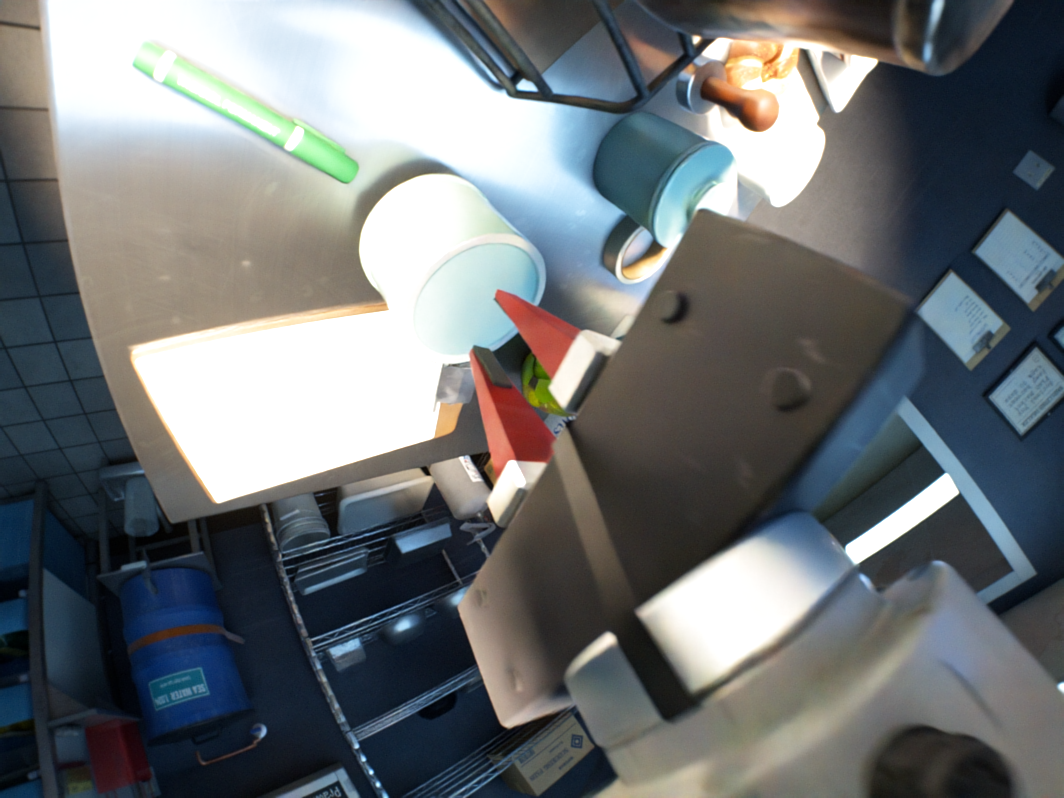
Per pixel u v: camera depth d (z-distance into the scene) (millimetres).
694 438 63
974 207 844
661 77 153
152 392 217
